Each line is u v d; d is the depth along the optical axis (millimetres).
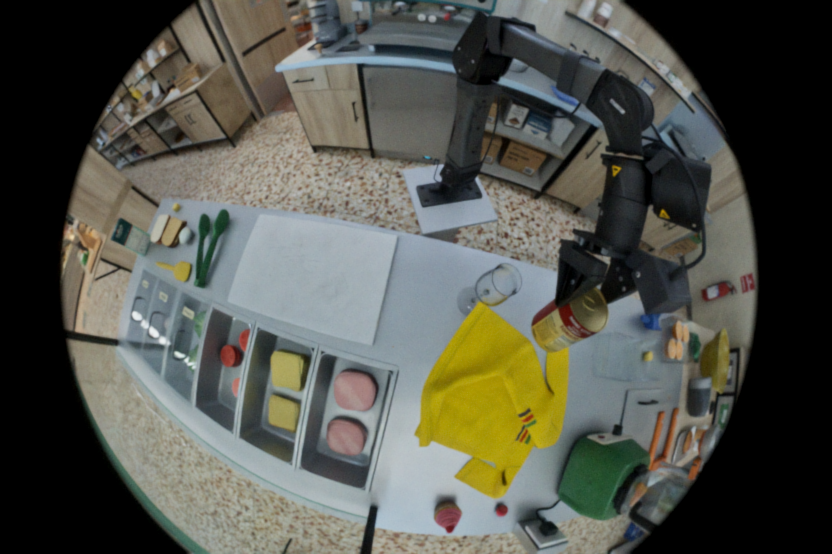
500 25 153
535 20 659
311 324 435
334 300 451
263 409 466
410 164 1687
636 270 143
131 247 403
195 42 693
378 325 455
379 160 1693
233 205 532
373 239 491
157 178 1736
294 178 1634
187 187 1646
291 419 448
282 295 450
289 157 1708
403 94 1063
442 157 1519
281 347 519
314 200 1570
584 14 411
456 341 448
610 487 208
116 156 1679
